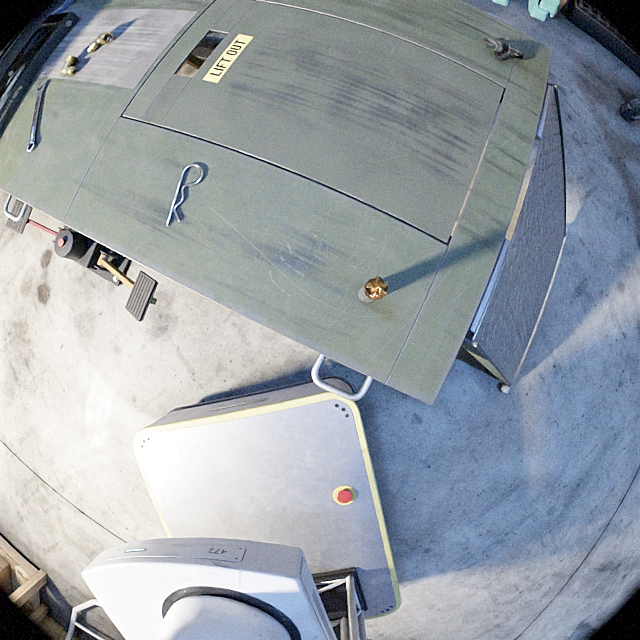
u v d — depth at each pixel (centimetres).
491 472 101.4
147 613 38.8
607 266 100.1
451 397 101.7
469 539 101.6
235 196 47.6
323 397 74.3
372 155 47.2
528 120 46.5
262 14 47.4
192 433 74.9
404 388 47.2
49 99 48.5
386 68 47.1
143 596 38.7
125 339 103.8
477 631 101.5
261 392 93.3
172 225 47.8
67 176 48.3
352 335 47.3
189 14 47.7
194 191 47.7
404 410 102.0
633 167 99.3
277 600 38.2
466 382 101.5
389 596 74.1
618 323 100.0
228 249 47.7
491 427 101.4
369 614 74.2
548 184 58.7
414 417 101.9
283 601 38.2
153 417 103.7
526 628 101.1
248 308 47.6
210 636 30.2
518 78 46.5
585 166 100.0
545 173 54.6
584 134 99.8
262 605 38.1
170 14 47.8
